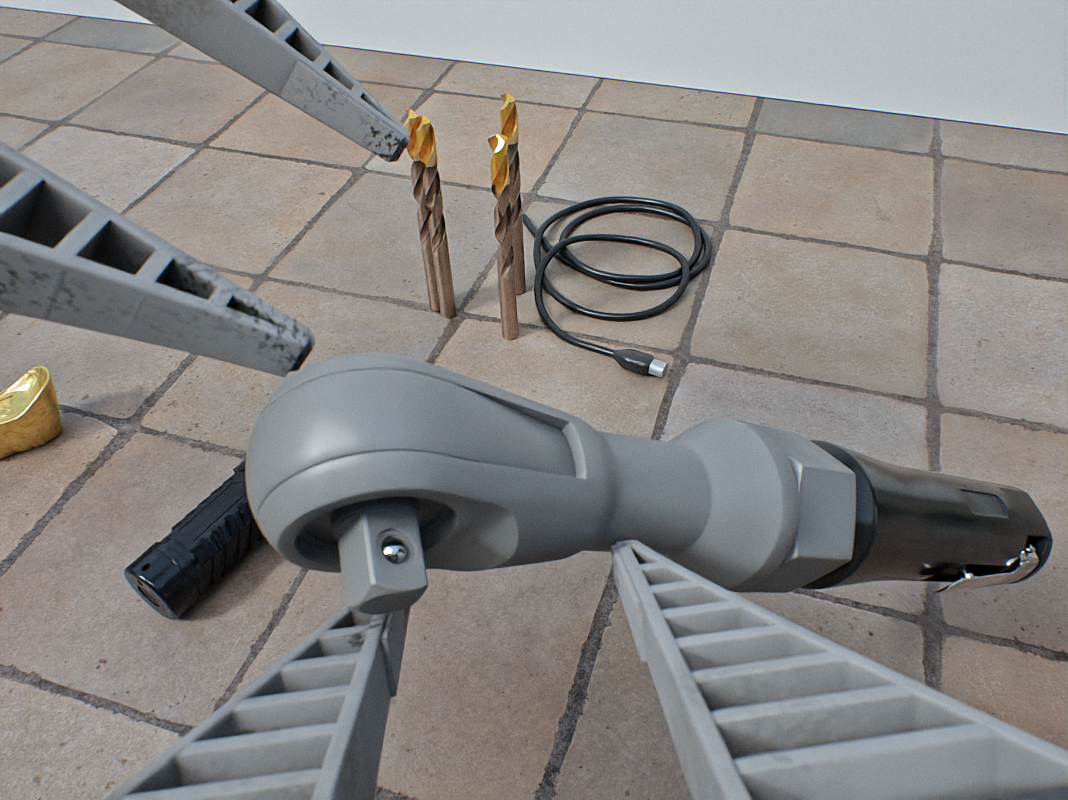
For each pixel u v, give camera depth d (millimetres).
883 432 465
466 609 393
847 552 202
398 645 152
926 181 643
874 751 95
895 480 222
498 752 347
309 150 694
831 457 210
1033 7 635
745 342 519
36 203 132
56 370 514
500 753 346
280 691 133
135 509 438
